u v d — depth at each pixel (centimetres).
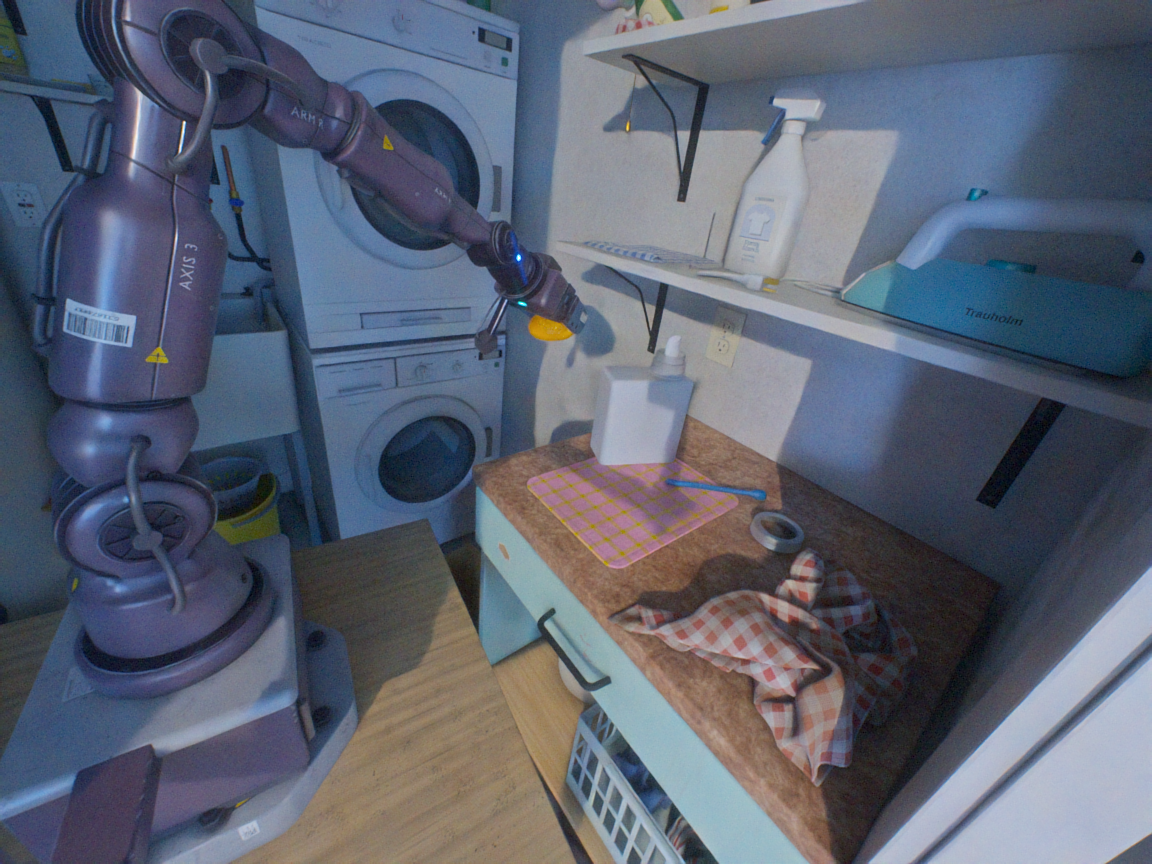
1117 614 18.9
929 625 56.9
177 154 26.9
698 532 67.7
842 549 68.1
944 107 60.4
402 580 68.4
